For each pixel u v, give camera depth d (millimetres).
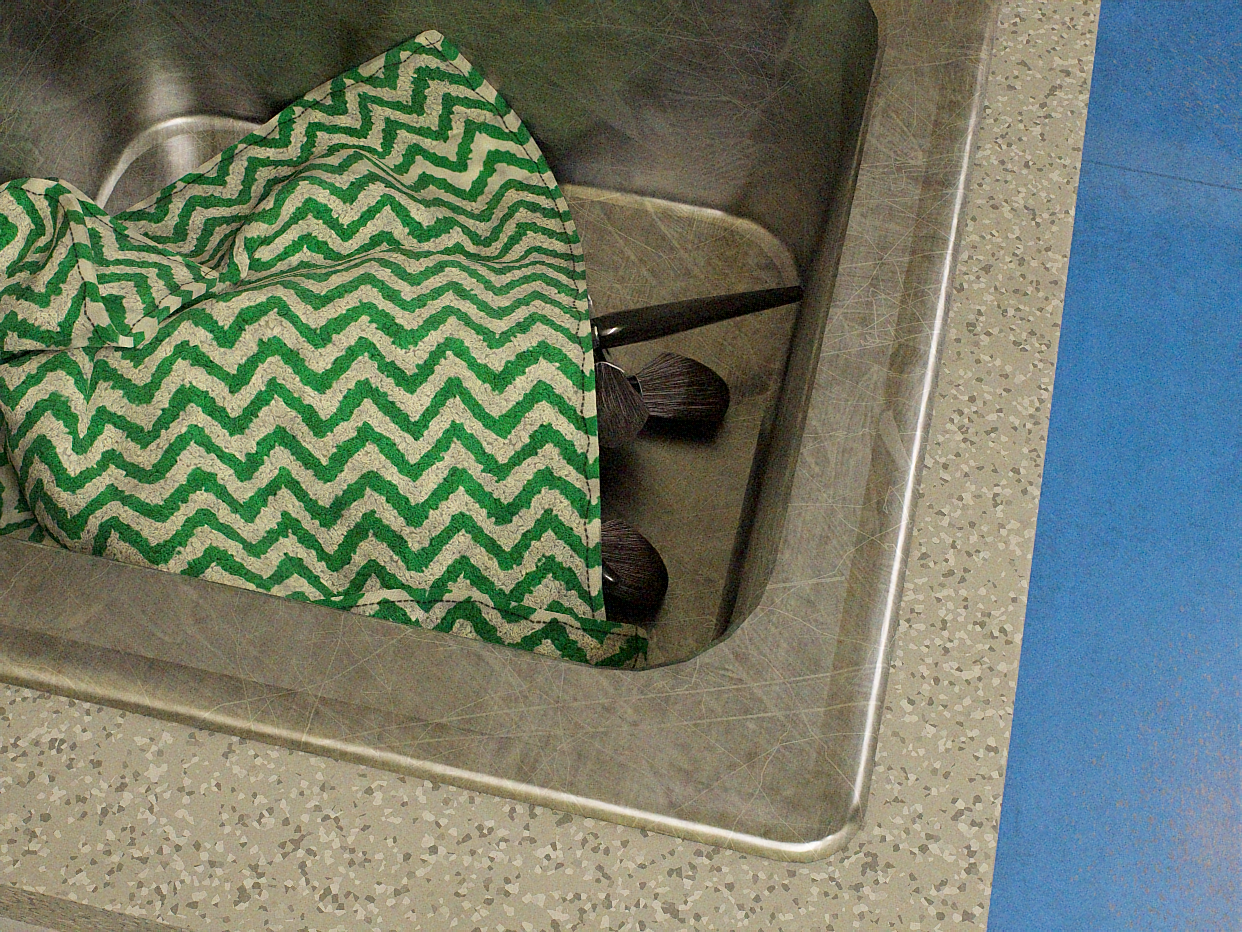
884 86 694
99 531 707
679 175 855
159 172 876
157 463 722
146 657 555
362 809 533
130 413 731
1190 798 1513
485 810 534
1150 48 1993
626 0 780
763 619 567
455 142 863
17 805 531
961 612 573
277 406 737
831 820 530
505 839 529
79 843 525
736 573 760
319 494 735
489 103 841
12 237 740
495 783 535
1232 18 2022
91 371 734
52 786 535
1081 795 1512
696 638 745
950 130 680
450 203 858
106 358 740
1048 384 622
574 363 745
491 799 536
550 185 854
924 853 529
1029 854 1483
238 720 543
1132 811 1505
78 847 525
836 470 598
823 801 533
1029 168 676
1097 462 1694
